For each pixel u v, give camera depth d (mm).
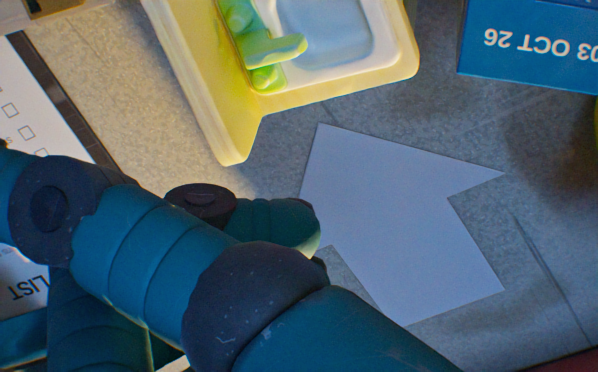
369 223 515
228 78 349
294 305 126
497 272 524
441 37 449
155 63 479
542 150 476
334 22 358
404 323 553
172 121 497
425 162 488
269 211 186
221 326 128
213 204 185
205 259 134
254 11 345
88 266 139
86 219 140
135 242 137
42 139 510
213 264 133
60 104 497
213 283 130
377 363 119
